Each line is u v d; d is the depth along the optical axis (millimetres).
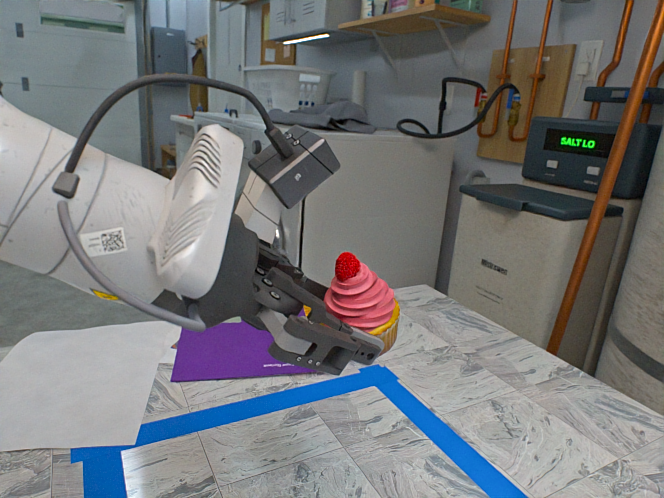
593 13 1366
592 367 1271
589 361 1257
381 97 2313
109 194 222
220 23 4579
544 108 1515
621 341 879
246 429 538
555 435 565
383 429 555
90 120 211
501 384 666
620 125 780
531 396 642
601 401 642
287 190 269
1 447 480
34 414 531
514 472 501
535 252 1083
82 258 196
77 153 210
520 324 1138
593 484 492
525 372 702
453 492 469
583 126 1194
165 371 639
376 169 1618
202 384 616
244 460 492
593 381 690
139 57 5392
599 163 1167
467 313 897
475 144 1810
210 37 4741
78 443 495
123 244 224
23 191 198
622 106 1319
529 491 477
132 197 228
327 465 493
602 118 1372
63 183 207
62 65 5056
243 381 630
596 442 558
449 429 563
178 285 201
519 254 1123
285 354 260
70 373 612
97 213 217
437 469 498
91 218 216
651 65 742
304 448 515
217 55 4768
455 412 596
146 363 652
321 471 484
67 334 720
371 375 665
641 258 846
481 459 517
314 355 272
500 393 644
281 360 260
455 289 1325
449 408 604
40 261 217
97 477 455
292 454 505
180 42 5495
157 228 231
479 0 1664
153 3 5345
